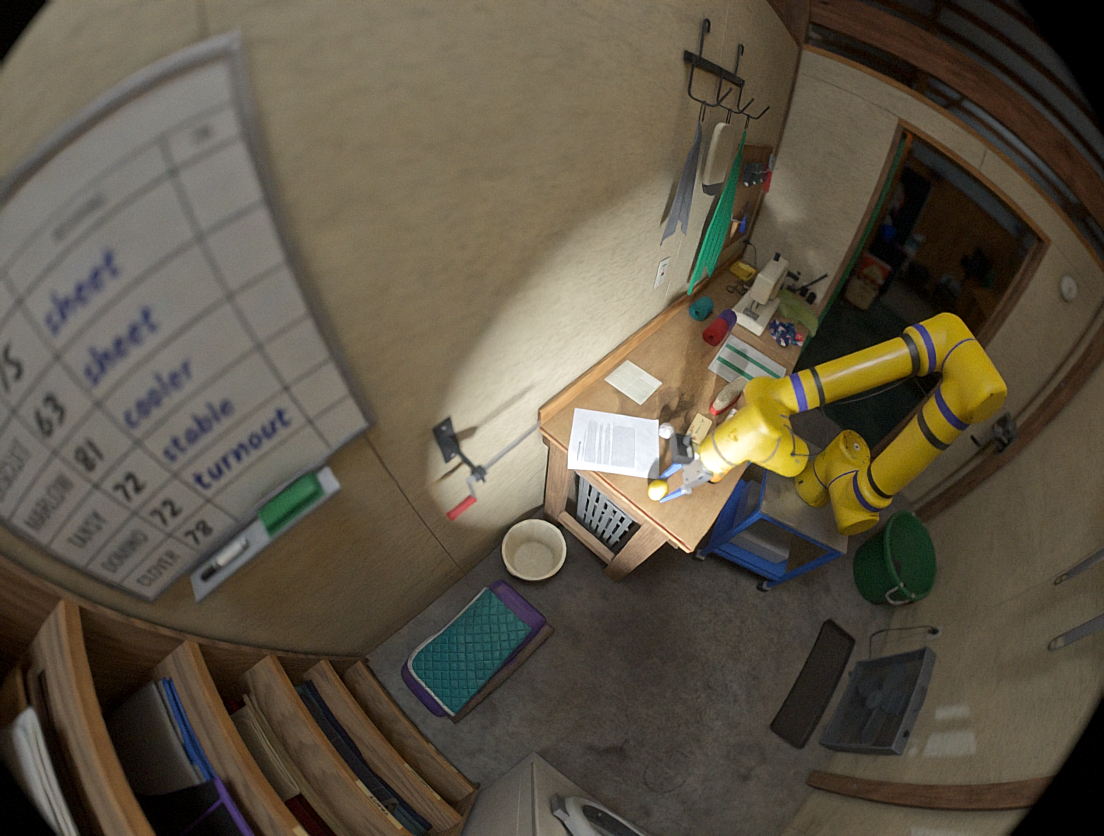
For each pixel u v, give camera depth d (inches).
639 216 32.57
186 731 10.61
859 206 46.13
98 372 7.24
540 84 15.60
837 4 18.70
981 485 36.74
